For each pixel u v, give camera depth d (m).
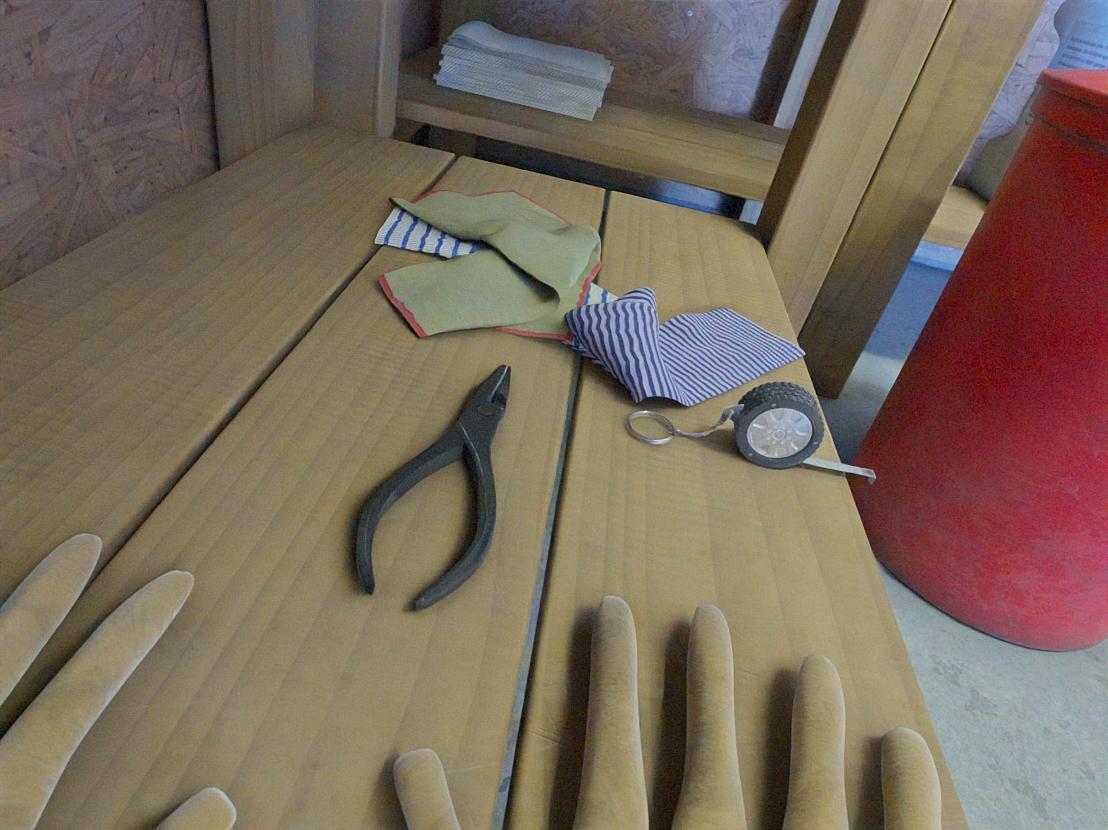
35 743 0.165
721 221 0.647
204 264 0.401
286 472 0.279
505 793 0.408
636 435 0.342
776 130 1.059
